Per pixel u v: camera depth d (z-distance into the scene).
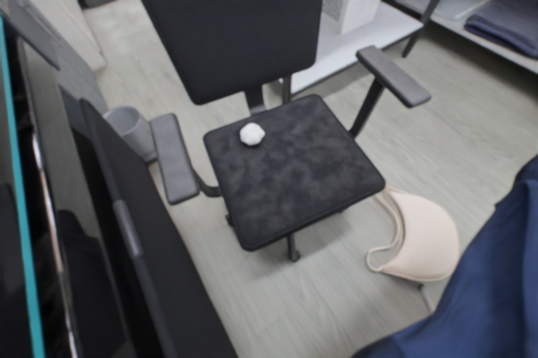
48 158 0.324
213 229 1.010
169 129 0.456
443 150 1.160
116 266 0.492
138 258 0.422
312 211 0.584
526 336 0.102
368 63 0.537
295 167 0.642
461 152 1.150
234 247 0.969
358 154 0.658
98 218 0.533
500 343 0.120
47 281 0.227
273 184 0.618
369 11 1.271
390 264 0.862
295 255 0.859
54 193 0.294
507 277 0.146
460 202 1.025
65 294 0.222
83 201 0.341
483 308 0.134
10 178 0.236
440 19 1.382
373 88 0.585
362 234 0.974
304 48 0.618
